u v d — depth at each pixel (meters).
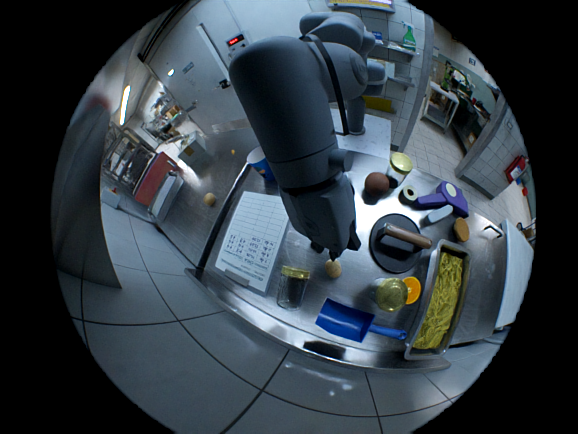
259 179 0.522
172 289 0.254
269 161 0.128
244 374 0.126
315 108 0.083
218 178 0.567
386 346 0.229
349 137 0.638
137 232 0.383
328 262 0.322
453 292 0.188
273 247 0.408
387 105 0.906
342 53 0.066
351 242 0.183
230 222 0.481
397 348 0.214
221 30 0.419
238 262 0.418
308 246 0.389
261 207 0.468
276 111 0.081
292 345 0.228
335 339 0.278
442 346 0.128
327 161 0.113
